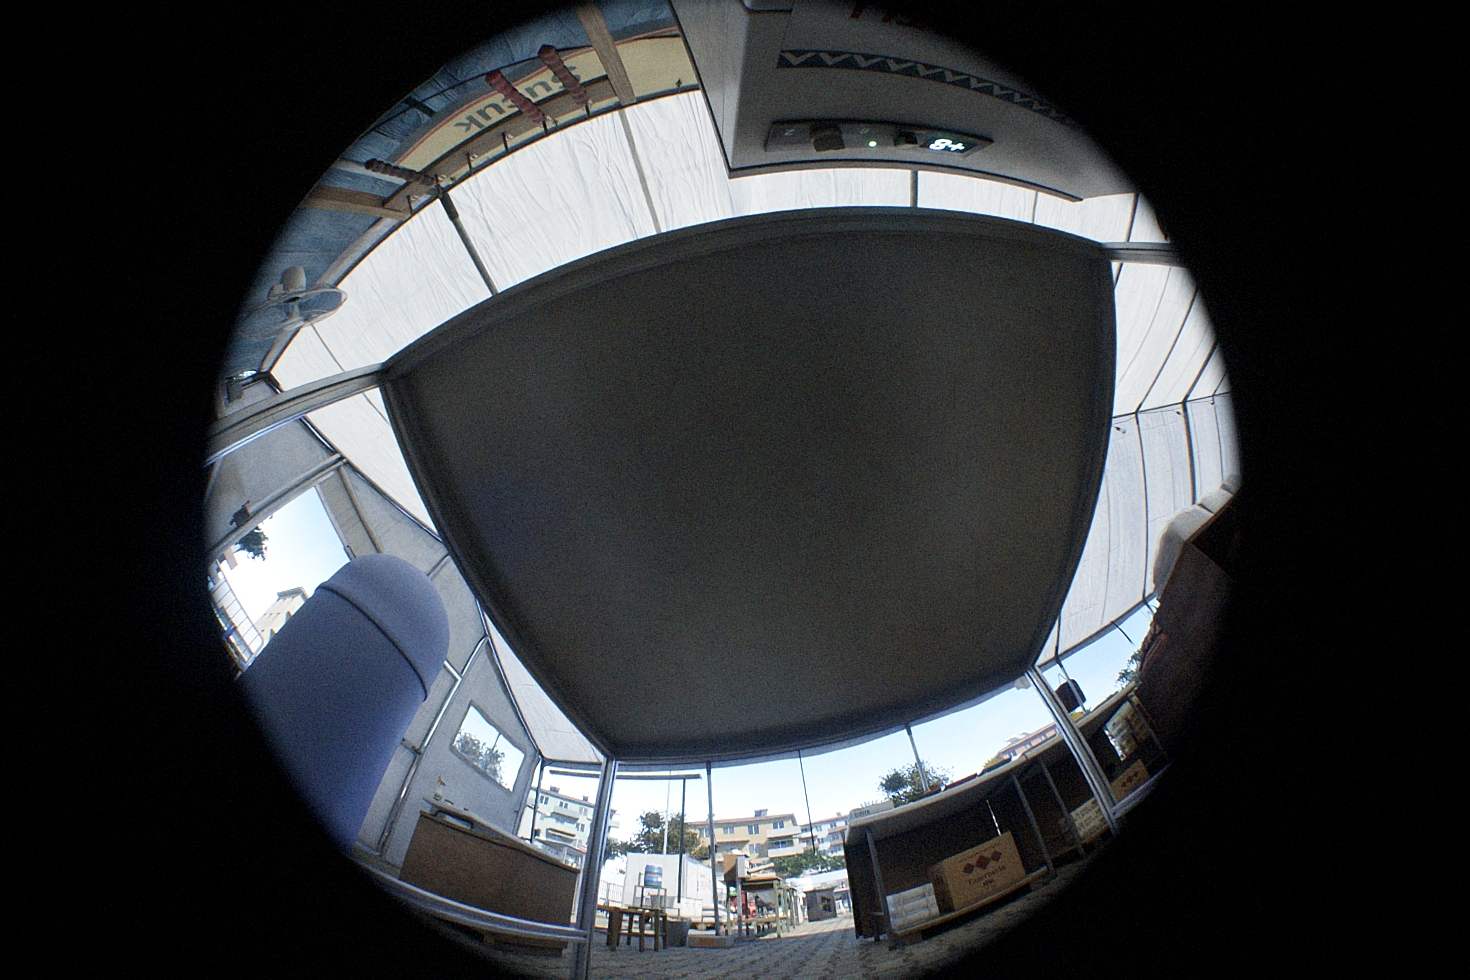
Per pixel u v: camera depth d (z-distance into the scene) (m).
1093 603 2.667
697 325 0.495
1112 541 2.569
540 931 0.330
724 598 0.713
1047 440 0.569
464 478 0.591
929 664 0.849
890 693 0.899
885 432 0.569
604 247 1.293
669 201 1.160
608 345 0.504
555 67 0.305
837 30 0.095
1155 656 0.959
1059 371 0.503
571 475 0.594
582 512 0.625
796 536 0.653
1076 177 0.228
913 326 0.490
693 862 6.140
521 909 0.585
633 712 0.904
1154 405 2.414
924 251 0.434
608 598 0.712
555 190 1.034
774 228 0.400
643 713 0.906
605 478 0.598
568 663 0.811
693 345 0.508
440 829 0.780
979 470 0.599
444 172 0.524
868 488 0.613
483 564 0.678
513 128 0.492
